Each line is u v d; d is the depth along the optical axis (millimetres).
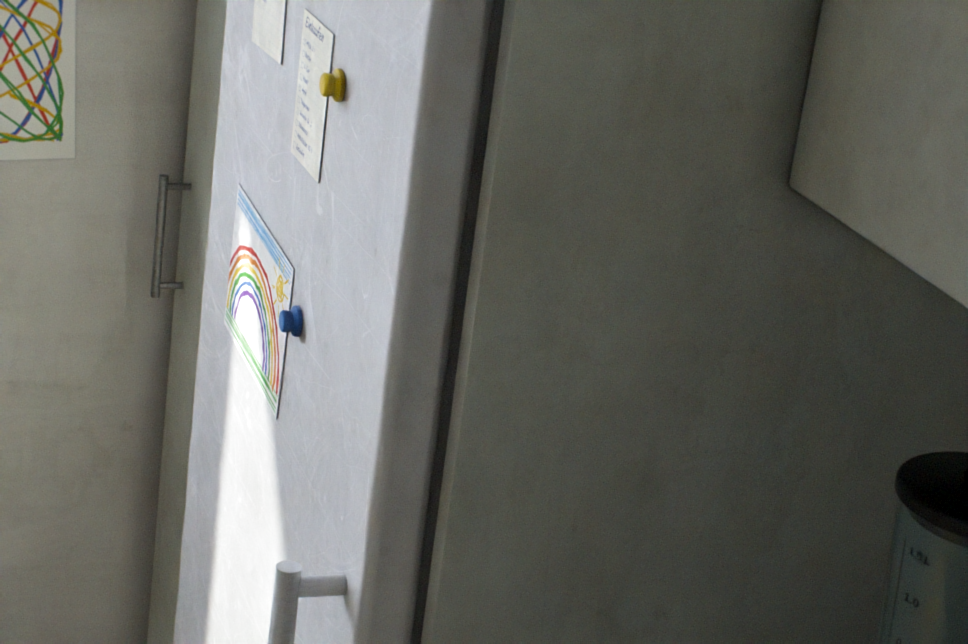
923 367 1784
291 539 1899
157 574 2764
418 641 1759
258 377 1991
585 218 1615
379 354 1658
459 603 1710
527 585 1727
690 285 1671
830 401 1764
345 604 1749
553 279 1625
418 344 1638
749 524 1783
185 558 2290
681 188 1634
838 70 1586
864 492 1814
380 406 1659
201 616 2224
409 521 1697
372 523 1690
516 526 1701
